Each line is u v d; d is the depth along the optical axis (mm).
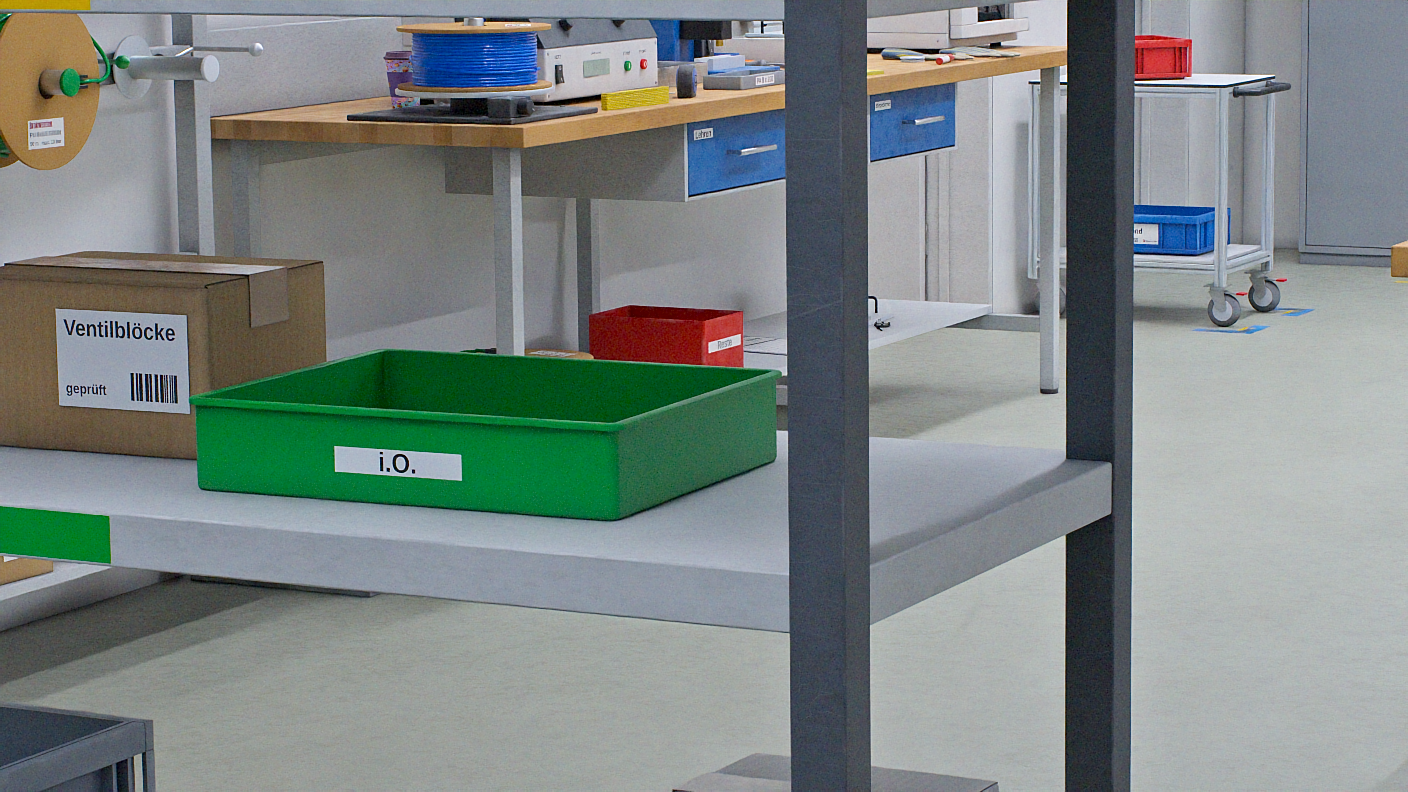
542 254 8268
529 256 8215
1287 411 8962
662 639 6433
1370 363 9782
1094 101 2301
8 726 2633
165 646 6426
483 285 8039
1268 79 10770
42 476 2324
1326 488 7874
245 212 7046
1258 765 5496
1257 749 5594
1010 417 8921
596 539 2086
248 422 2240
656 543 2071
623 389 2391
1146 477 8040
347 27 7426
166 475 2322
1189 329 10524
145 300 2376
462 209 7939
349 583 2119
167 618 6664
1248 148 12659
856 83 1941
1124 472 2346
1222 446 8447
